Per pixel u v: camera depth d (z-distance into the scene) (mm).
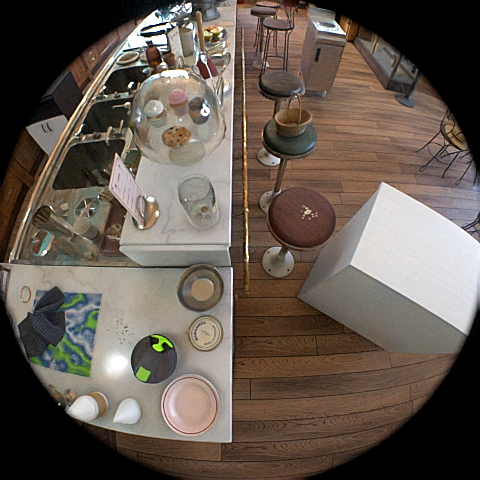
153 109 564
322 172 2041
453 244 785
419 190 1971
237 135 2241
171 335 640
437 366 1342
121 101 1326
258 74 2733
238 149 2160
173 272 718
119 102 1332
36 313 598
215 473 1120
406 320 846
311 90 2589
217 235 596
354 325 1301
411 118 2432
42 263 801
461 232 807
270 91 1377
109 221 914
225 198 644
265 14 2101
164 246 585
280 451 1183
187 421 532
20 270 716
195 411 543
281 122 1184
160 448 1181
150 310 669
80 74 2549
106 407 544
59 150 1101
